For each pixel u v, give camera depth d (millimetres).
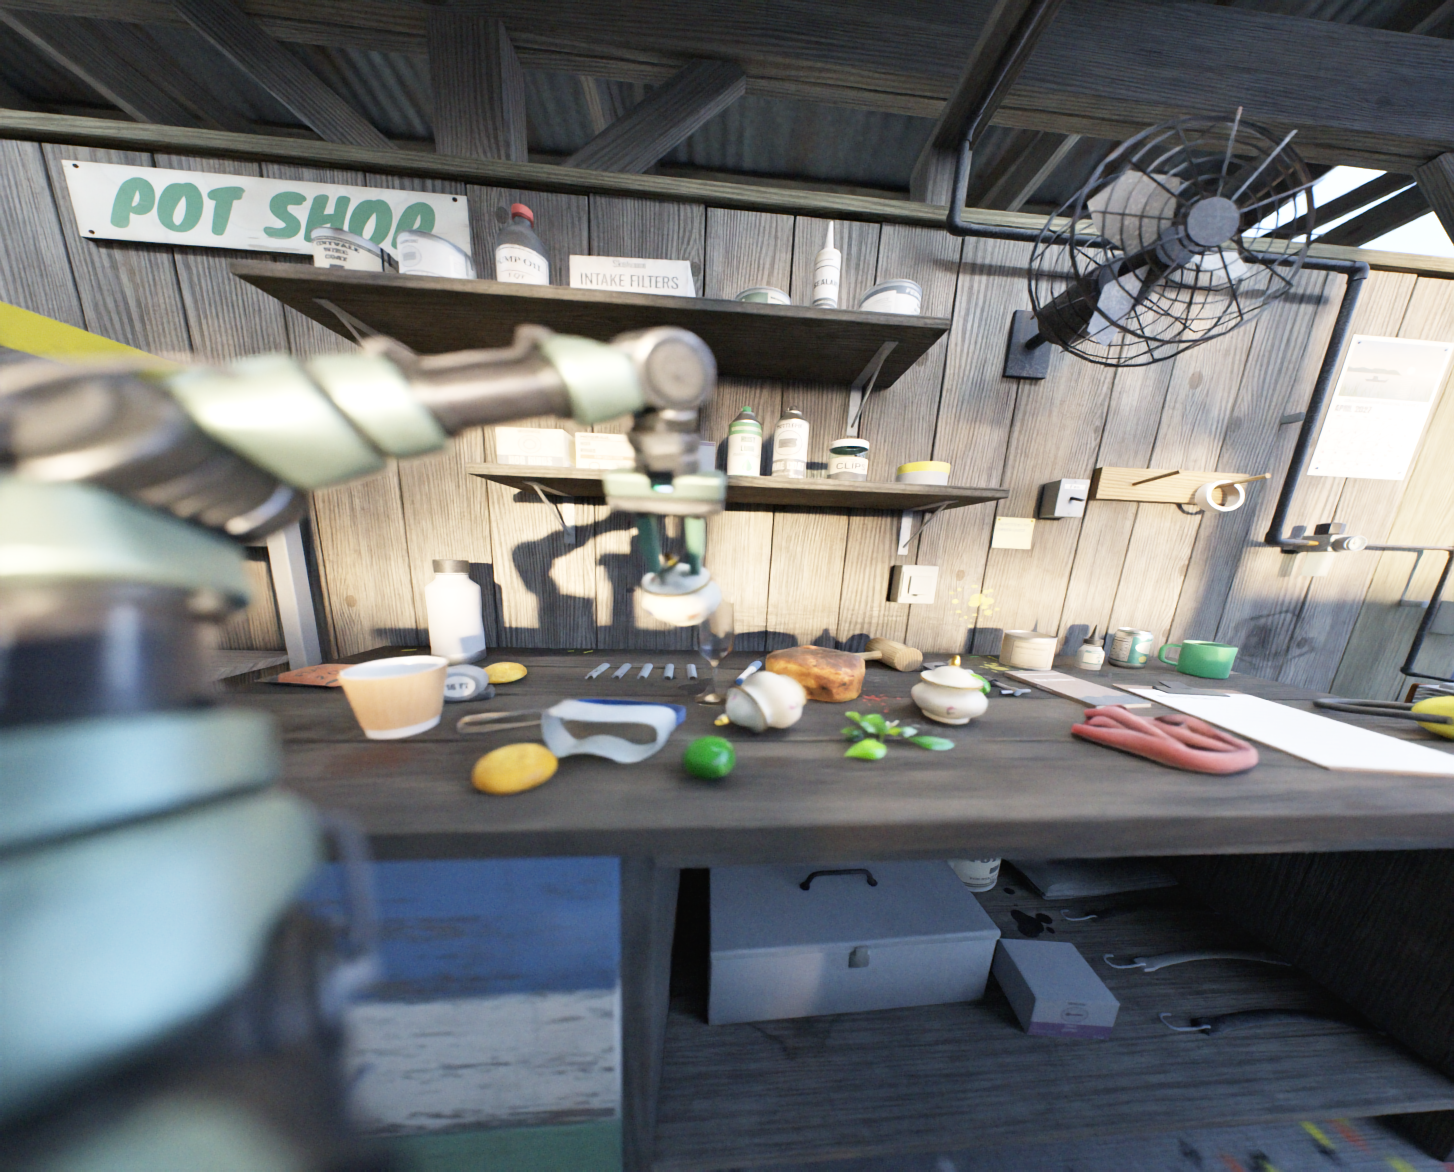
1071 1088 574
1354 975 695
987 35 639
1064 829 377
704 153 1811
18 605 143
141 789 130
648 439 288
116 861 116
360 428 226
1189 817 385
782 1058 597
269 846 143
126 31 1060
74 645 145
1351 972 699
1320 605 1092
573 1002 404
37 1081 93
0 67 1565
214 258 768
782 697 503
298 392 203
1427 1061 620
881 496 760
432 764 431
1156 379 937
